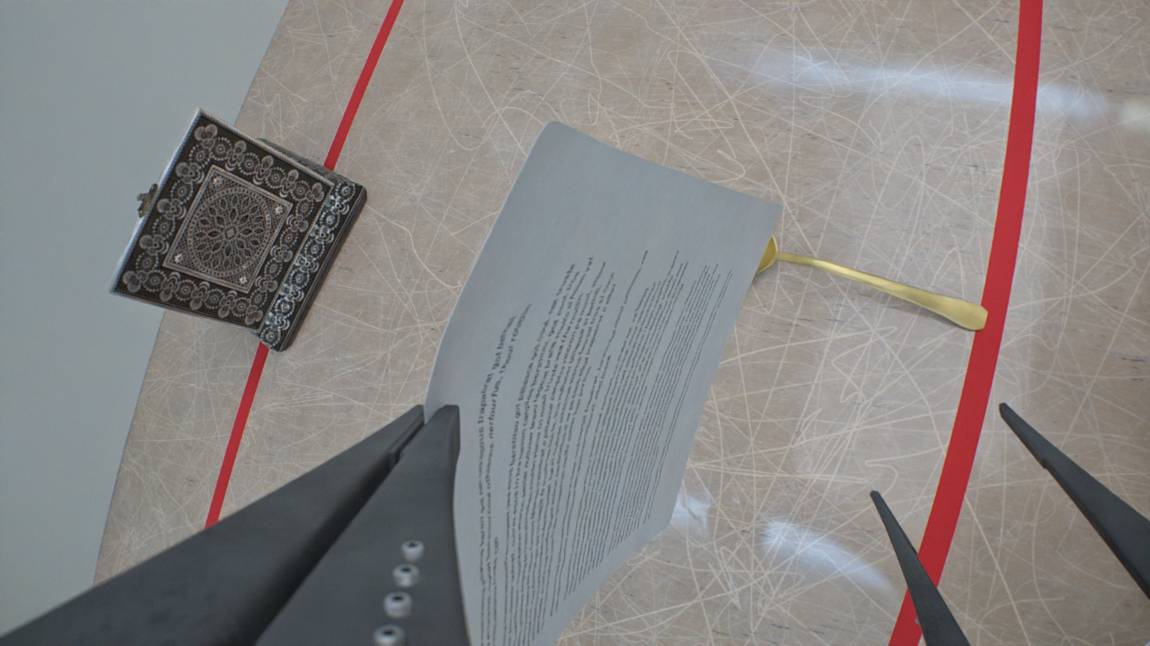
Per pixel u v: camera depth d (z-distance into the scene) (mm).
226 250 561
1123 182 402
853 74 505
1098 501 255
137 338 760
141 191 725
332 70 760
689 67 566
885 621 409
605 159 175
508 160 619
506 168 618
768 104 528
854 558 427
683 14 581
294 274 640
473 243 613
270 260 607
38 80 580
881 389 446
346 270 670
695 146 546
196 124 485
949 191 455
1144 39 411
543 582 261
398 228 654
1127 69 414
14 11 537
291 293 643
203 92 766
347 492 98
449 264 618
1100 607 353
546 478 242
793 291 487
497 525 208
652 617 472
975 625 385
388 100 705
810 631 427
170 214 499
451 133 656
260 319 626
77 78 619
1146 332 378
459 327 151
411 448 121
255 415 679
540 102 621
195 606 60
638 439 330
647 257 245
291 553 76
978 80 462
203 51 750
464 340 159
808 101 515
